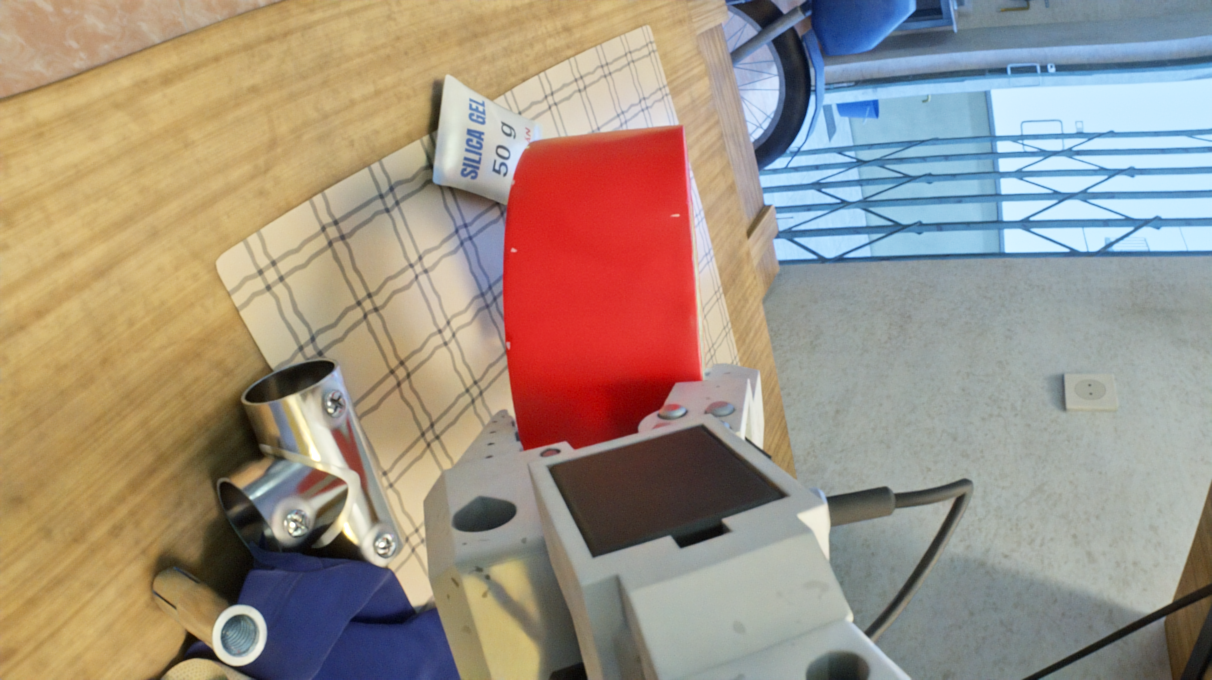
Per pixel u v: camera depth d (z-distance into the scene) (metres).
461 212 0.312
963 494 0.136
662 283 0.172
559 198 0.185
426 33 0.291
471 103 0.299
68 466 0.165
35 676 0.152
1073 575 0.647
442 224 0.302
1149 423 0.782
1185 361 0.848
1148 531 0.648
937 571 0.730
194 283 0.205
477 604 0.110
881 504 0.135
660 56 0.477
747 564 0.073
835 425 1.014
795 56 1.602
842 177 4.205
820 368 1.151
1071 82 2.796
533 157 0.200
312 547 0.222
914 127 4.248
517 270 0.178
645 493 0.091
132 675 0.175
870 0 1.382
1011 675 0.580
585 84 0.396
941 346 1.097
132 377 0.185
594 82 0.404
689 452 0.101
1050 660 0.574
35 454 0.157
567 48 0.382
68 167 0.164
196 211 0.204
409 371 0.286
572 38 0.386
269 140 0.227
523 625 0.113
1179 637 0.495
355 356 0.262
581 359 0.175
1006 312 1.118
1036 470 0.801
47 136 0.158
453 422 0.308
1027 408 0.903
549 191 0.187
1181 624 0.494
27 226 0.155
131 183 0.183
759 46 1.586
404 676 0.249
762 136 1.769
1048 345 1.003
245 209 0.221
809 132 1.681
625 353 0.173
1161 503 0.671
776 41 1.600
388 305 0.277
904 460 0.905
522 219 0.183
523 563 0.111
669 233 0.175
